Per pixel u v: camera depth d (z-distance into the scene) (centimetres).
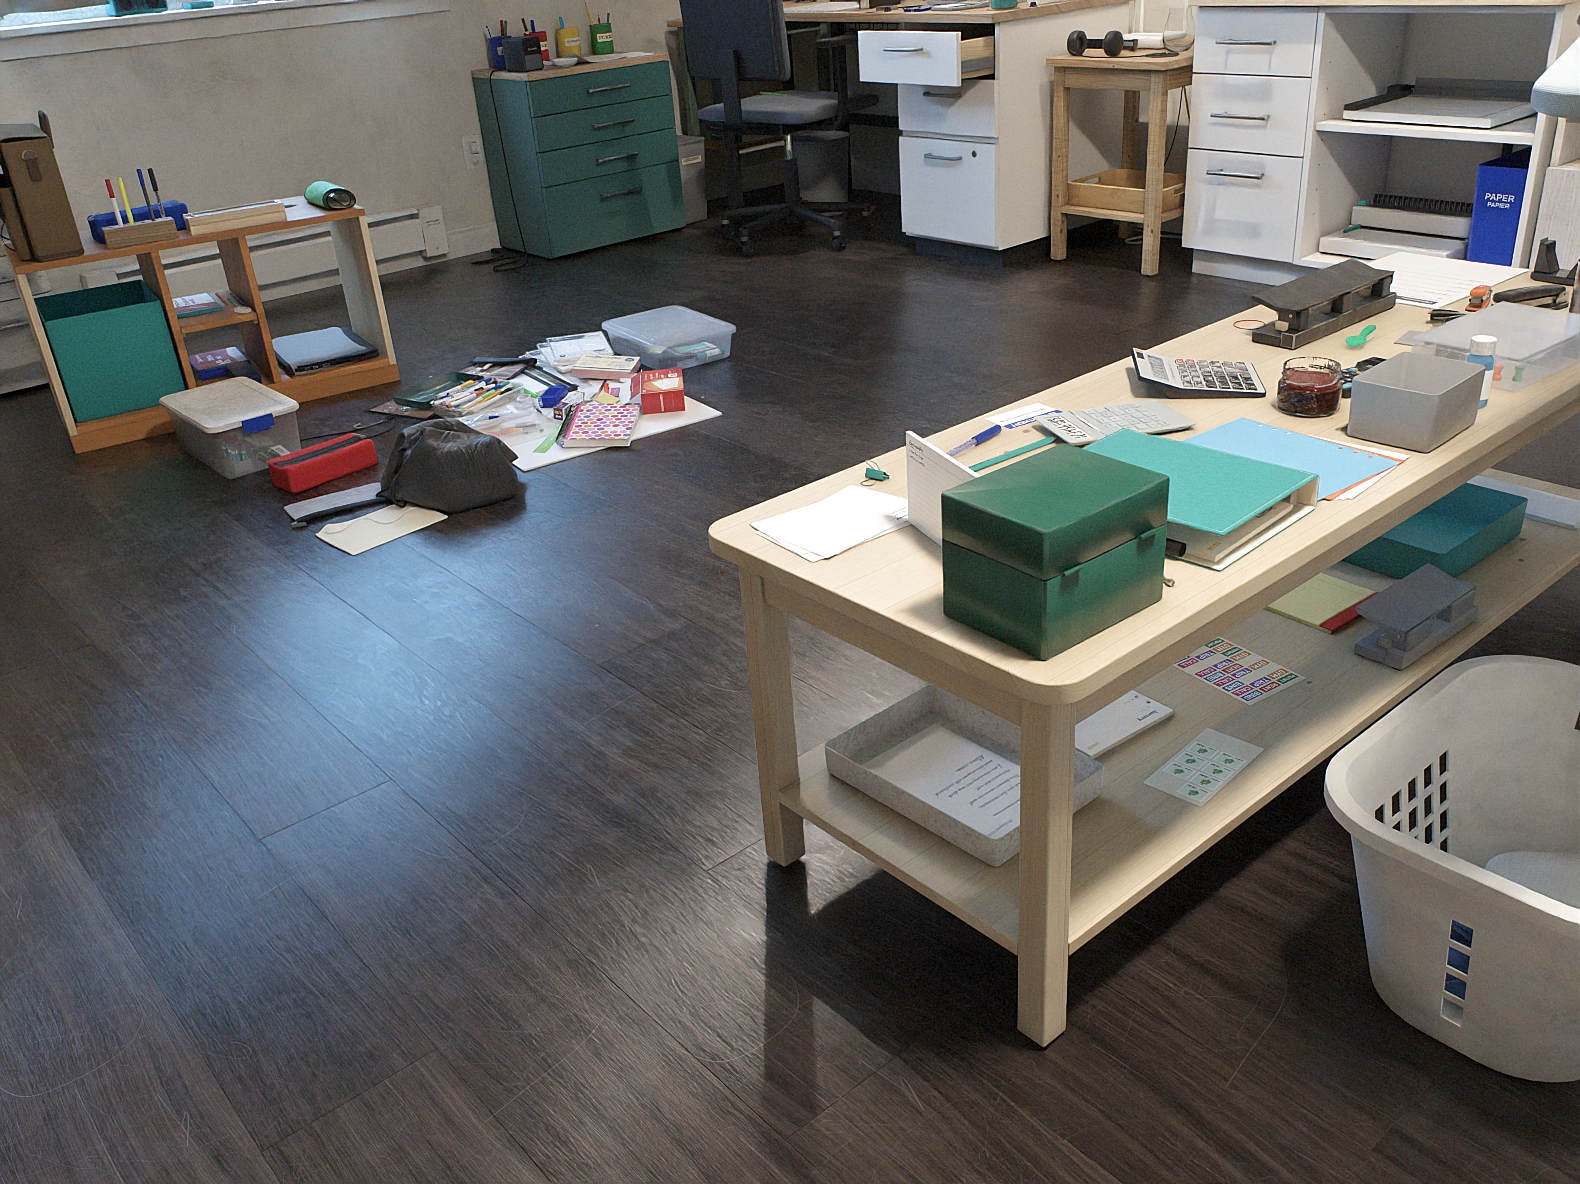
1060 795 121.3
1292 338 184.0
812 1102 130.9
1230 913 150.5
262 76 426.7
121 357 321.5
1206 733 161.4
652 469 285.2
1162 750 158.9
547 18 483.1
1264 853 159.3
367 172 457.9
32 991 153.0
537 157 455.4
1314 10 337.9
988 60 387.7
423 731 197.3
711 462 286.4
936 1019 139.5
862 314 381.5
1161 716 164.1
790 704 154.1
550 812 176.9
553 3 482.8
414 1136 130.6
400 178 466.0
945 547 120.0
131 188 412.1
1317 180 358.0
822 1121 128.7
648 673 207.8
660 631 219.9
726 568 239.3
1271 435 156.7
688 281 430.7
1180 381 172.0
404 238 466.6
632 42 508.1
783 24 412.9
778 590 143.4
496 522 265.4
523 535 258.8
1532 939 116.6
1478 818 151.2
